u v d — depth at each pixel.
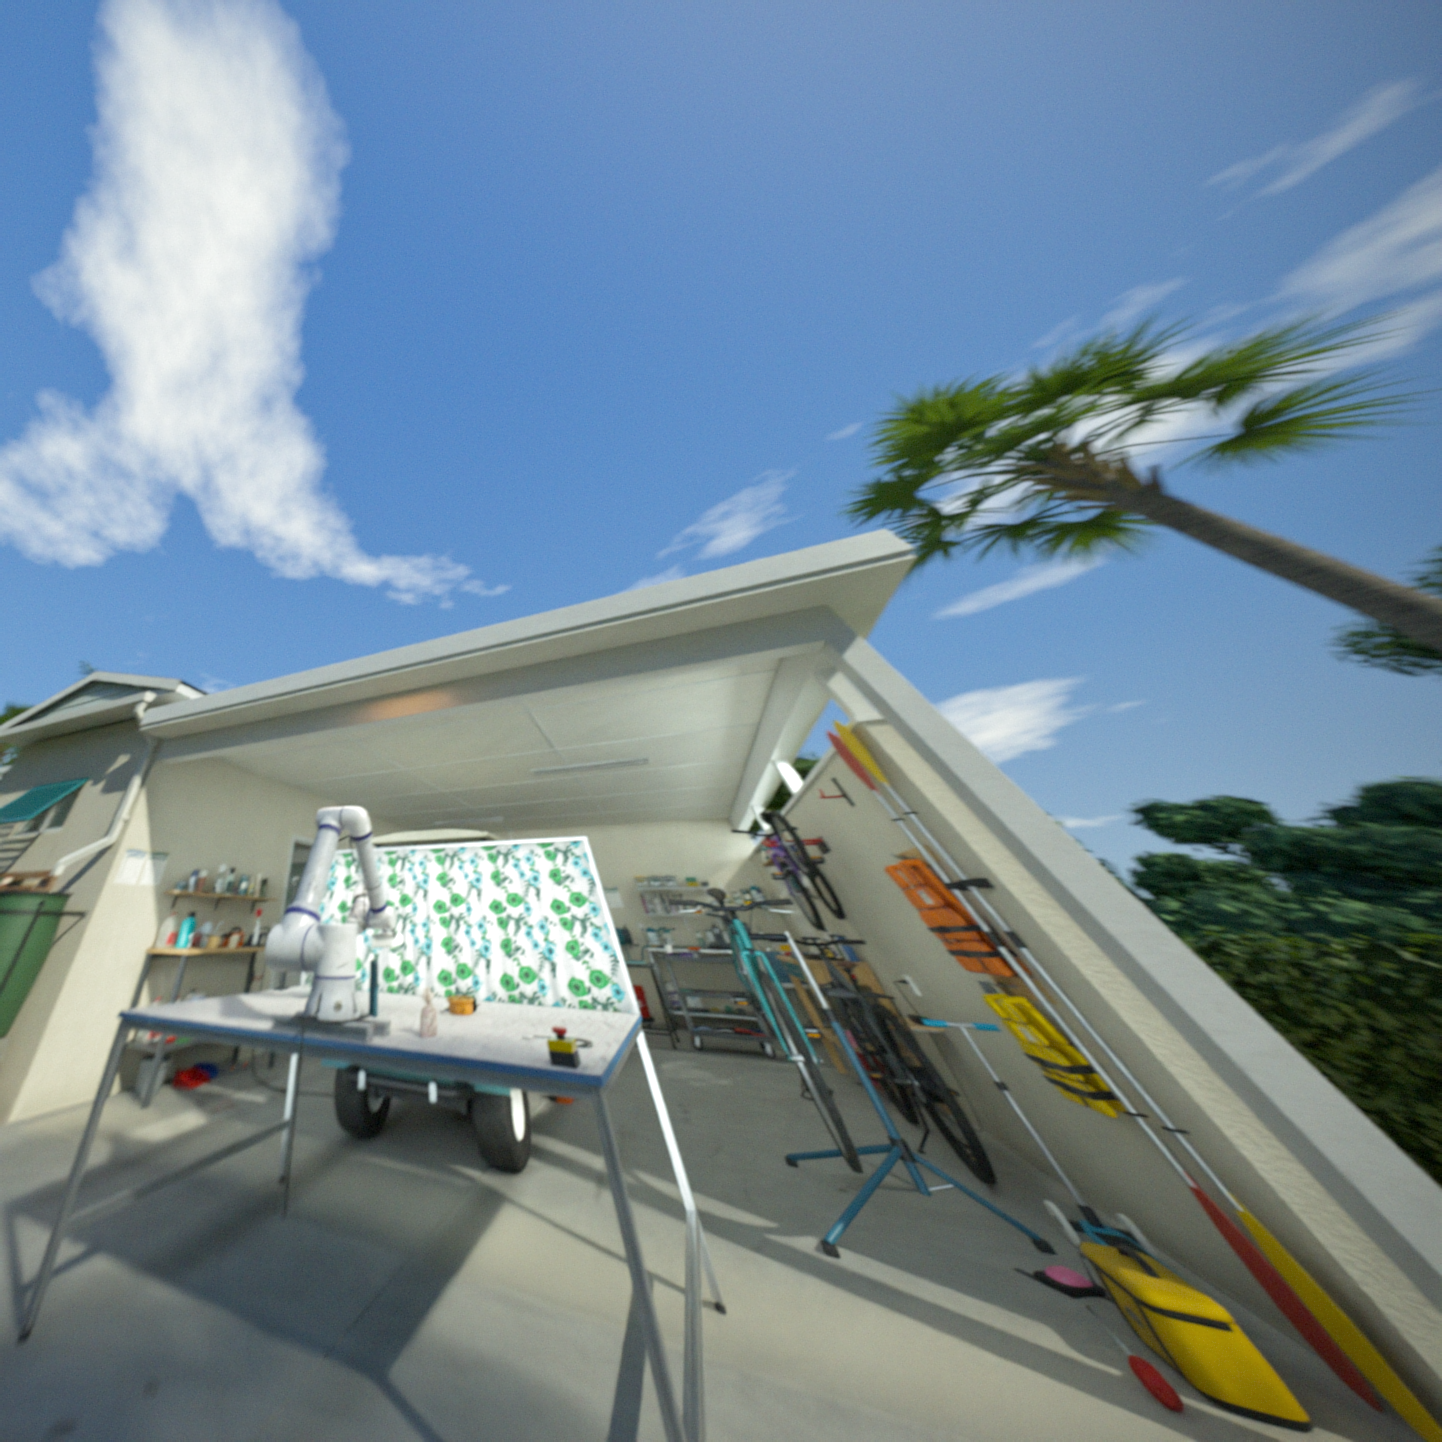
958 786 1.835
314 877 1.915
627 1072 3.828
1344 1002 2.068
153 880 3.894
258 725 3.980
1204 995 1.300
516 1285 1.510
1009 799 1.715
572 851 2.466
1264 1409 1.126
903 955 2.939
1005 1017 1.925
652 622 2.657
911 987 2.960
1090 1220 1.762
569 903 2.324
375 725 3.471
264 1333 1.314
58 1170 2.152
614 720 3.897
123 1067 3.234
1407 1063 1.936
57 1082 2.897
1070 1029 1.682
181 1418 1.084
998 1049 2.298
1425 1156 1.994
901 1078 2.575
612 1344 1.301
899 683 2.103
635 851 7.310
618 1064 1.349
